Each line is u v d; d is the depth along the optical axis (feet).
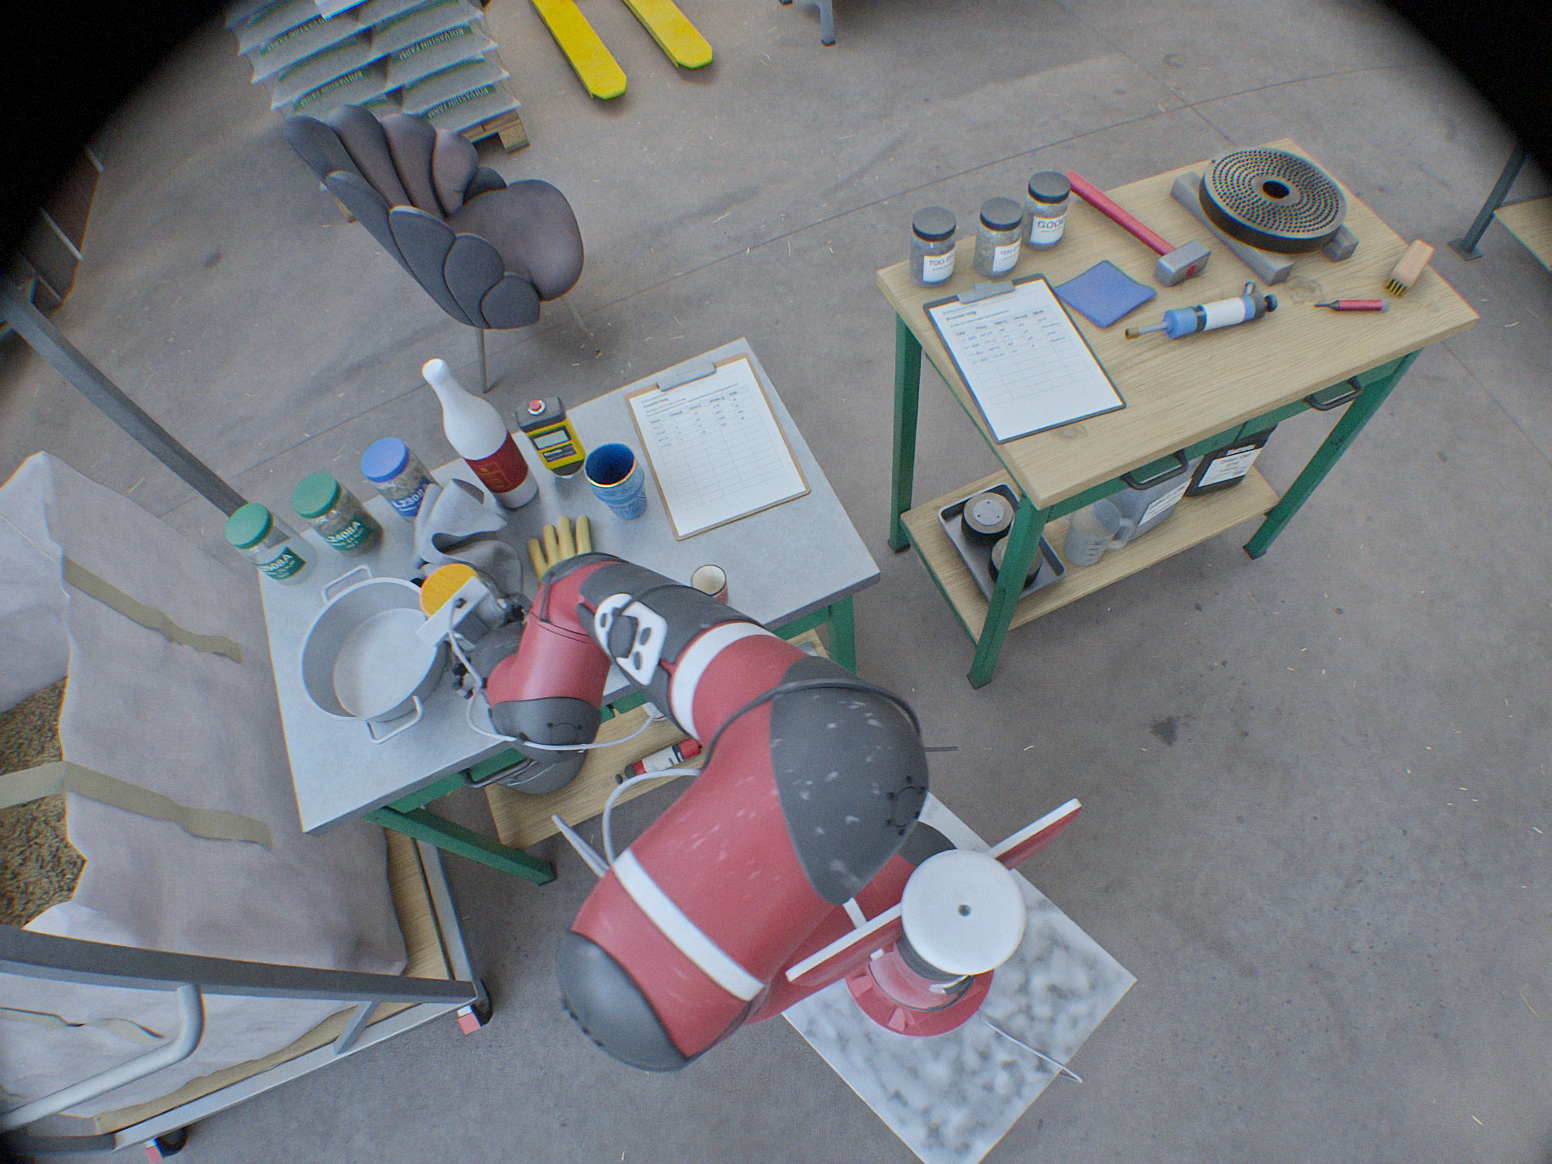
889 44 9.945
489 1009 5.860
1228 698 6.339
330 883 4.666
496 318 7.244
